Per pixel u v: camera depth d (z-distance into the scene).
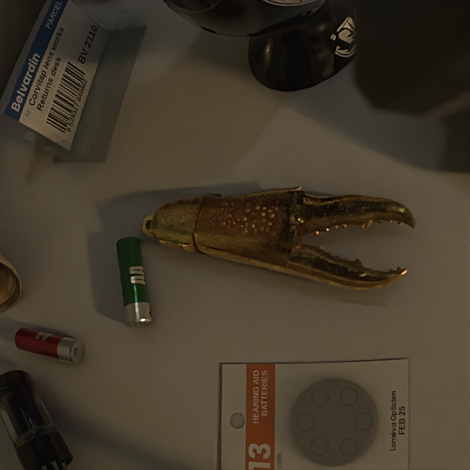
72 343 0.256
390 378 0.207
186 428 0.234
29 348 0.266
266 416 0.221
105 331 0.266
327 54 0.256
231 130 0.275
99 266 0.279
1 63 0.364
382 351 0.213
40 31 0.275
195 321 0.249
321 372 0.219
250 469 0.216
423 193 0.227
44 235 0.302
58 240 0.296
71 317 0.276
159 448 0.235
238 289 0.246
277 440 0.216
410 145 0.236
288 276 0.239
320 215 0.224
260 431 0.220
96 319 0.270
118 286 0.271
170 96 0.298
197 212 0.240
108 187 0.294
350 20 0.252
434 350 0.205
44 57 0.281
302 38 0.249
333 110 0.257
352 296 0.226
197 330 0.247
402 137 0.239
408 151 0.236
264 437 0.219
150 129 0.296
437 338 0.206
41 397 0.268
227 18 0.182
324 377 0.218
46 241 0.300
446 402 0.196
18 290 0.284
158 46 0.316
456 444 0.188
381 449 0.199
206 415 0.232
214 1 0.171
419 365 0.205
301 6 0.203
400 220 0.215
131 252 0.259
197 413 0.234
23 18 0.376
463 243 0.214
